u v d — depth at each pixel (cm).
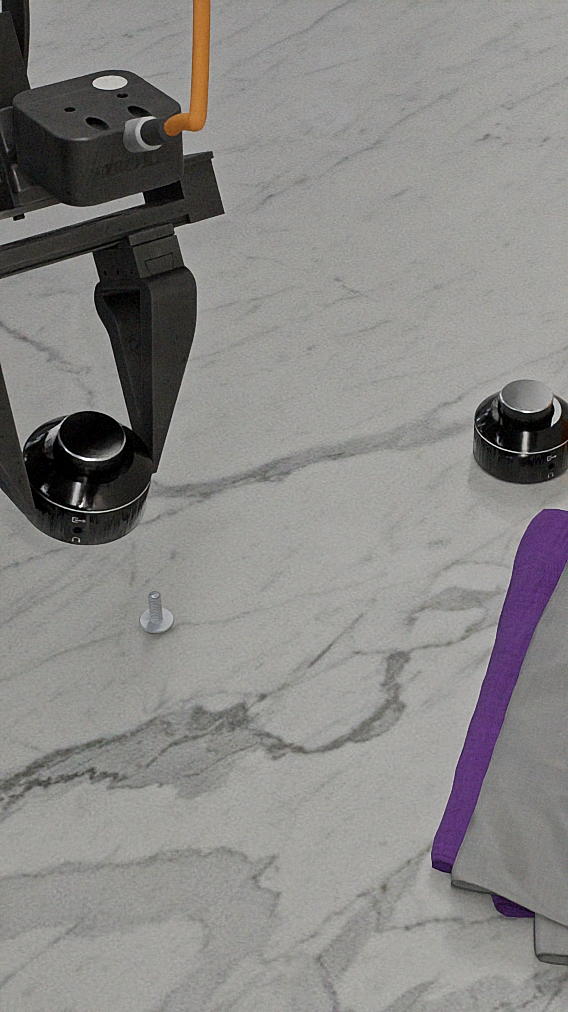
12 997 94.3
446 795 101.8
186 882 98.5
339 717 105.3
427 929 96.5
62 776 103.0
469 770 100.7
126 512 90.6
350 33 149.1
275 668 107.7
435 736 104.4
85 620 110.2
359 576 112.1
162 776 102.9
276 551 113.5
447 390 122.4
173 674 107.5
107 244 89.5
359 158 138.6
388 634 109.2
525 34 148.6
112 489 89.9
